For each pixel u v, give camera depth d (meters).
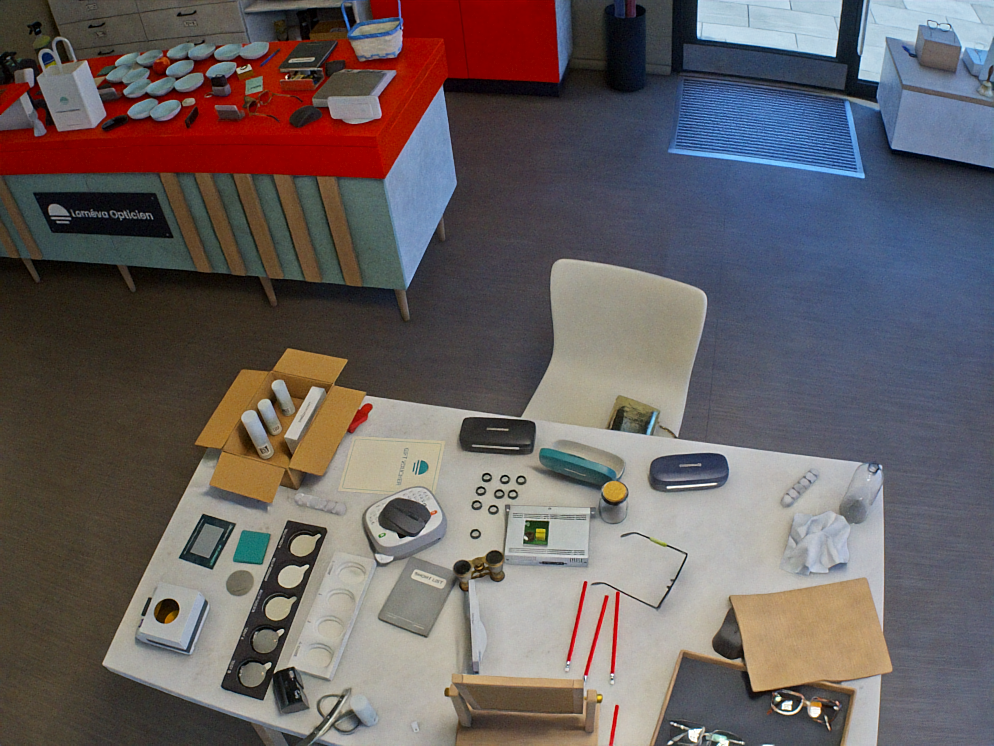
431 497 1.670
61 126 2.746
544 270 3.283
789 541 1.531
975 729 1.876
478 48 4.022
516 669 1.448
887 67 3.659
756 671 1.351
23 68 3.056
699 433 2.684
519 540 1.588
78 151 2.735
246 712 1.420
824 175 3.587
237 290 3.384
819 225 3.345
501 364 2.968
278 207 2.759
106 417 2.969
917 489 2.435
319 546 1.644
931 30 3.404
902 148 3.574
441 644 1.495
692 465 1.657
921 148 3.536
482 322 3.118
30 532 2.627
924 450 2.532
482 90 4.281
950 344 2.831
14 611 2.408
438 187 3.104
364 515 1.667
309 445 1.732
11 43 4.114
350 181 2.597
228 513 1.732
